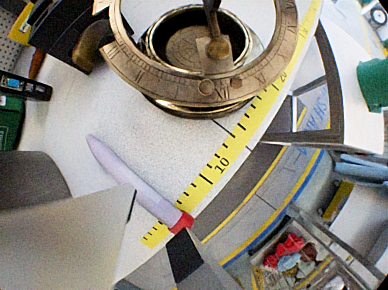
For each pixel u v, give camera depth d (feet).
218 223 3.291
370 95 0.414
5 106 0.247
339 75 0.539
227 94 0.192
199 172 0.333
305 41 0.280
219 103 0.200
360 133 0.530
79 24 0.178
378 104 0.374
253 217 3.215
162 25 0.263
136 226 0.357
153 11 0.326
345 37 0.470
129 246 0.365
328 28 0.503
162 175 0.342
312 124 2.950
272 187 3.143
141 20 0.331
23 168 0.211
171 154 0.338
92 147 0.306
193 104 0.200
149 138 0.341
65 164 0.377
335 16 2.246
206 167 0.330
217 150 0.327
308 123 2.968
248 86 0.185
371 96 0.406
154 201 0.291
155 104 0.308
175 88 0.187
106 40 0.288
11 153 0.196
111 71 0.346
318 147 1.718
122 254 0.371
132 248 0.364
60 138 0.376
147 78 0.177
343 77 0.531
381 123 0.455
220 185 0.330
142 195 0.290
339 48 0.508
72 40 0.202
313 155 2.979
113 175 0.296
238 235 3.269
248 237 3.245
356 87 0.511
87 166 0.365
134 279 3.731
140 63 0.164
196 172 0.334
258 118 0.314
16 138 0.439
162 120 0.336
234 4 0.300
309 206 3.025
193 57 0.289
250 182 3.180
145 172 0.346
